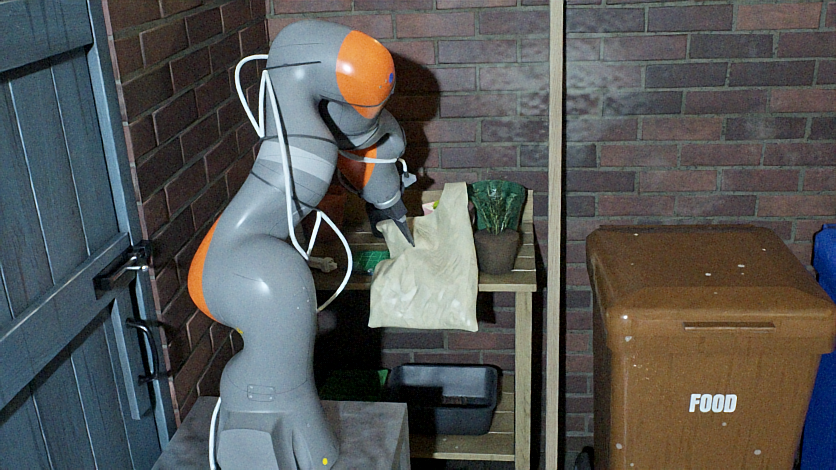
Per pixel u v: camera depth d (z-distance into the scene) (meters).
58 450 1.272
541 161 2.333
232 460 1.401
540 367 2.583
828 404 2.013
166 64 1.610
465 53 2.243
